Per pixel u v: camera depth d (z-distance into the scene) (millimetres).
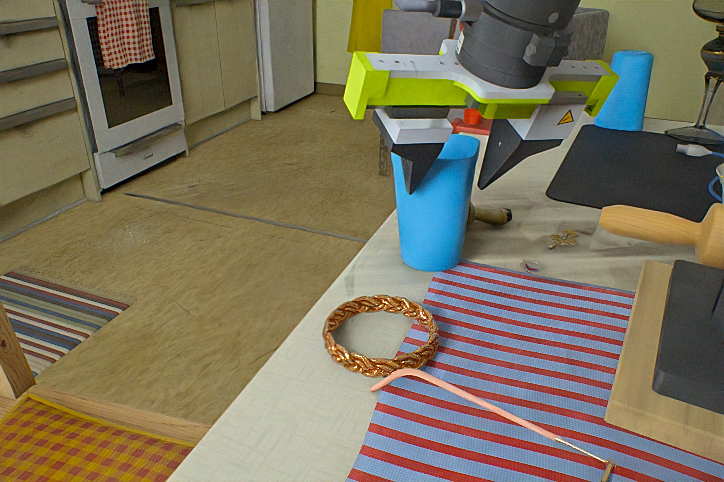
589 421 324
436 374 356
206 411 1359
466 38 339
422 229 440
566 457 301
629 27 3143
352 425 320
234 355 1539
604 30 2418
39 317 1669
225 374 1473
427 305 421
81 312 1693
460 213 434
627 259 487
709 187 616
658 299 402
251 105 3422
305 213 2316
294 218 2275
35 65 2001
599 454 303
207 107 2948
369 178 2652
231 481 287
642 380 329
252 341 1592
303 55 3663
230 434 313
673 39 3091
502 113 345
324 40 3840
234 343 1583
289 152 2950
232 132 3231
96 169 2356
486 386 347
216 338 1602
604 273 467
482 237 519
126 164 2470
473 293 436
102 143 2313
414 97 344
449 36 766
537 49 310
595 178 642
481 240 514
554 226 540
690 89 3163
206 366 1499
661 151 724
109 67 2239
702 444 298
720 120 2409
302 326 400
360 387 347
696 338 339
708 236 444
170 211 2319
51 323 1644
